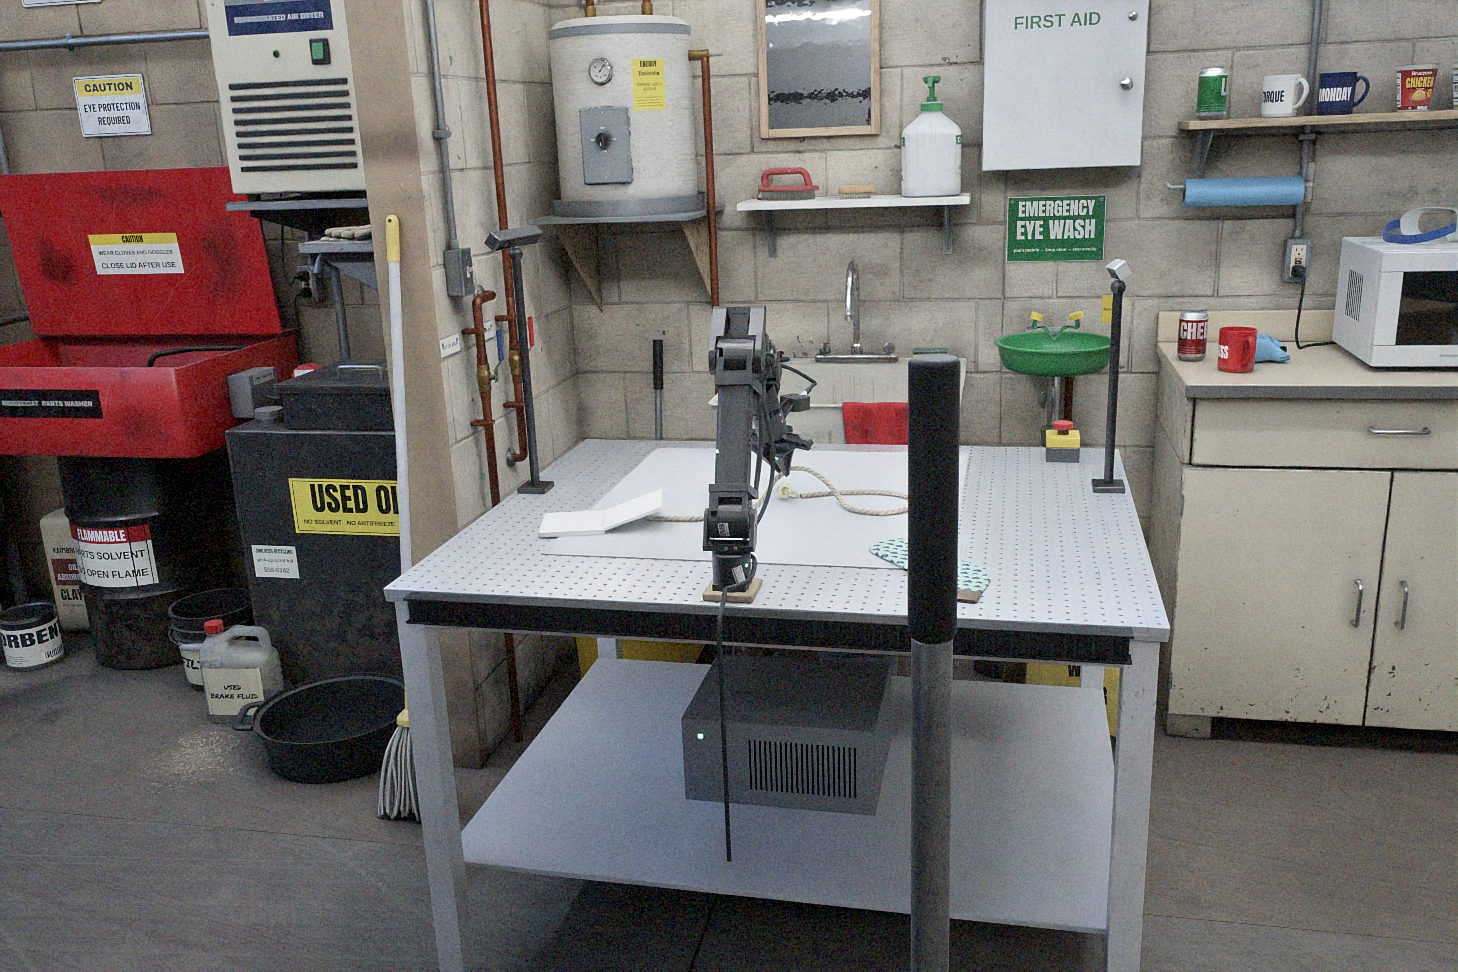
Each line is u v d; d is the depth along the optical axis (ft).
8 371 11.004
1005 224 10.700
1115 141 9.852
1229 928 7.590
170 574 11.920
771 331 11.407
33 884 8.578
